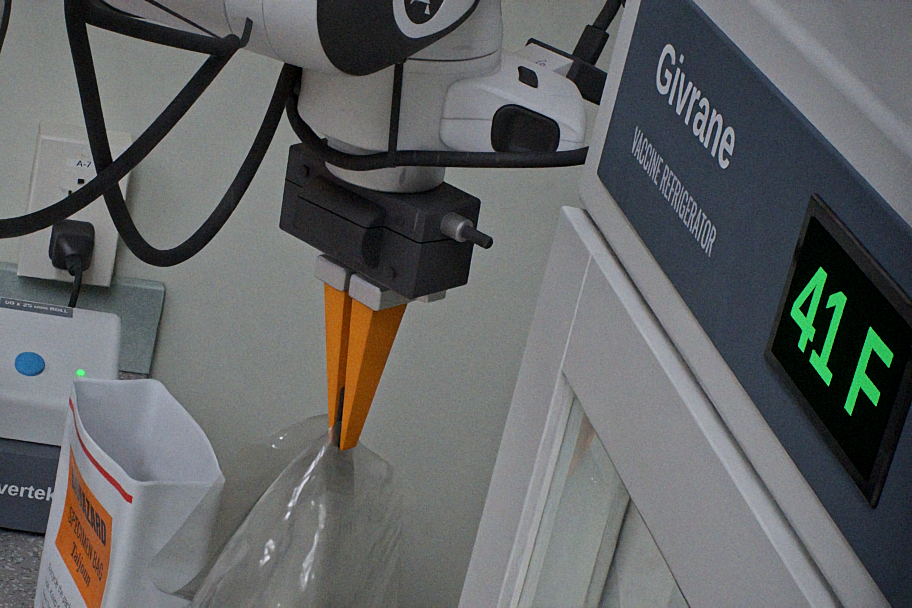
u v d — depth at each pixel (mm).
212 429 1953
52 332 1655
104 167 953
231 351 1926
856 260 759
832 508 758
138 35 931
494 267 1923
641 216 970
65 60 1808
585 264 1028
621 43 1029
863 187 765
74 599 1454
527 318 1946
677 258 924
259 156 1096
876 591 726
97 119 936
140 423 1505
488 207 1901
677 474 892
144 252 1001
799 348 793
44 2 1787
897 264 734
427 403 1967
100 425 1494
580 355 1021
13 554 1607
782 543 798
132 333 1889
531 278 1931
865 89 788
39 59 1805
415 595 2043
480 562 1126
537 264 1927
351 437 1202
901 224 735
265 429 1959
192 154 1852
